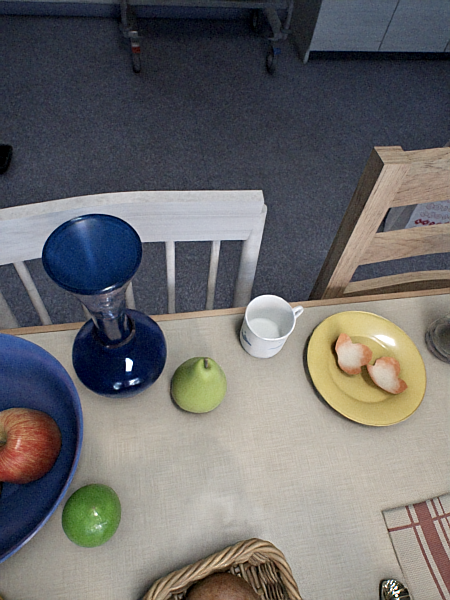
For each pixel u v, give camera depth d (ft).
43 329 1.834
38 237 1.672
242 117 6.515
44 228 1.642
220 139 6.211
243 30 7.776
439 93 7.376
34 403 1.598
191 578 1.252
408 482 1.662
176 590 1.343
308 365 1.808
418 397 1.787
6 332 1.810
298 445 1.692
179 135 6.166
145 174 5.707
